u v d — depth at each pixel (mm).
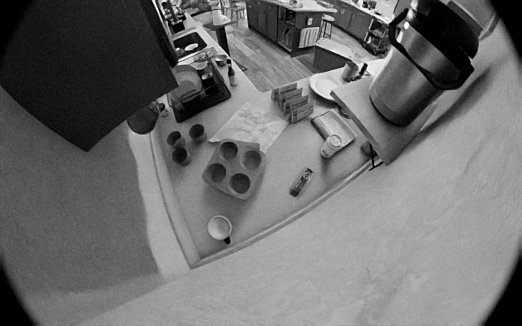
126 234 278
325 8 1628
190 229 594
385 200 138
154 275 282
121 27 121
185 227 594
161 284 281
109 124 242
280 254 204
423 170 112
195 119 806
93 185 236
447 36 71
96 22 85
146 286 231
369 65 969
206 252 557
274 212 614
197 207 631
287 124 767
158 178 593
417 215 66
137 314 97
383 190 175
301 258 145
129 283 192
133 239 293
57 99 111
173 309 112
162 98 897
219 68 971
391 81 258
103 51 130
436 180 74
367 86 388
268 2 1841
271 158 703
